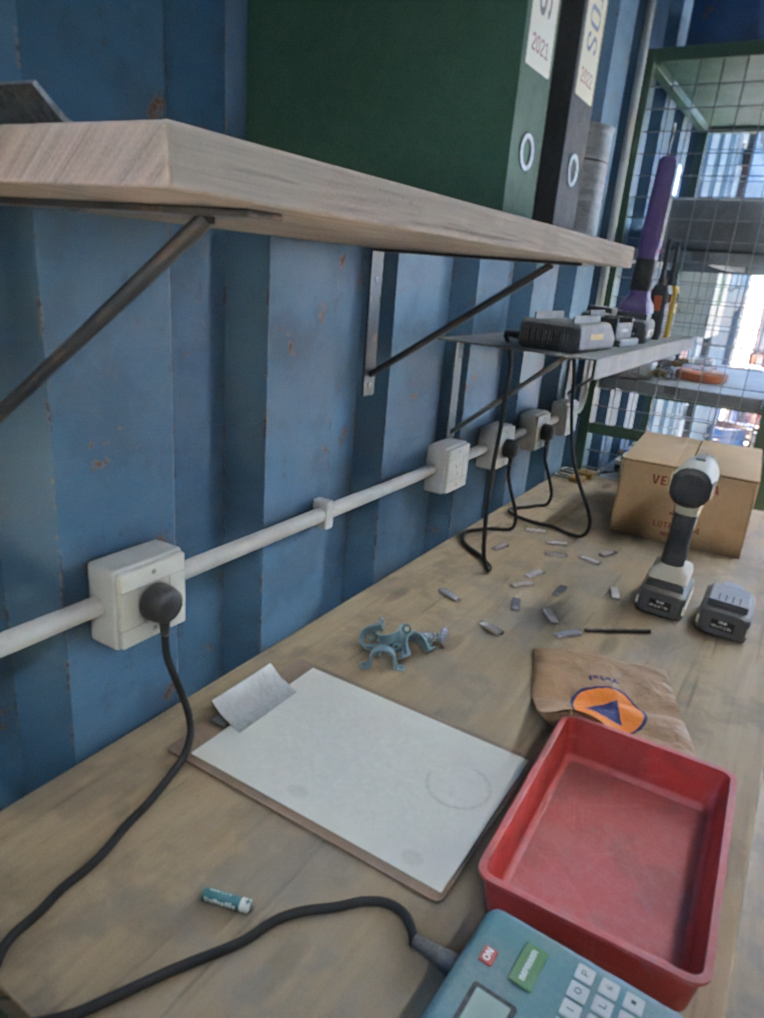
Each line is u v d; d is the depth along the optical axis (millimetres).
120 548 705
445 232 460
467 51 572
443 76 587
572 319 1167
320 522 968
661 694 919
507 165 576
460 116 587
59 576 654
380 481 1125
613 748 764
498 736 816
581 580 1262
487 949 496
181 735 773
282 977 524
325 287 887
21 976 510
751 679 984
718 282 2632
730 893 631
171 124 265
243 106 736
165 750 748
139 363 672
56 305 587
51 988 504
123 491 692
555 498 1723
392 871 619
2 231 553
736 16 1653
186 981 516
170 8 654
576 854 654
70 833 635
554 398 1802
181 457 795
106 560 674
